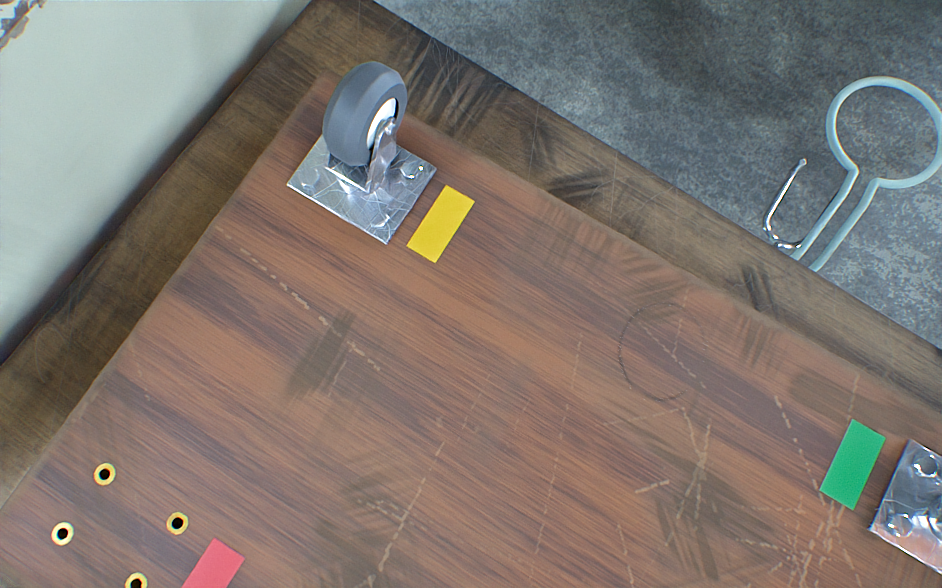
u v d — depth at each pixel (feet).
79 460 1.113
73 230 1.259
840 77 4.490
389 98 1.062
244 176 1.307
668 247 1.282
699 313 1.180
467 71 1.364
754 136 4.386
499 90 1.355
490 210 1.220
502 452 1.123
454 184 1.231
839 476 1.118
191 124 1.379
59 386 1.212
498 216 1.218
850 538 1.096
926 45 4.551
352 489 1.107
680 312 1.180
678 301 1.185
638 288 1.189
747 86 4.468
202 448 1.120
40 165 1.108
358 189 1.178
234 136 1.327
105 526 1.090
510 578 1.078
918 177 2.600
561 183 1.310
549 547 1.089
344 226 1.211
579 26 4.560
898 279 4.173
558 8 4.591
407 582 1.075
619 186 1.310
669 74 4.483
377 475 1.112
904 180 2.598
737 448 1.128
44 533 1.087
